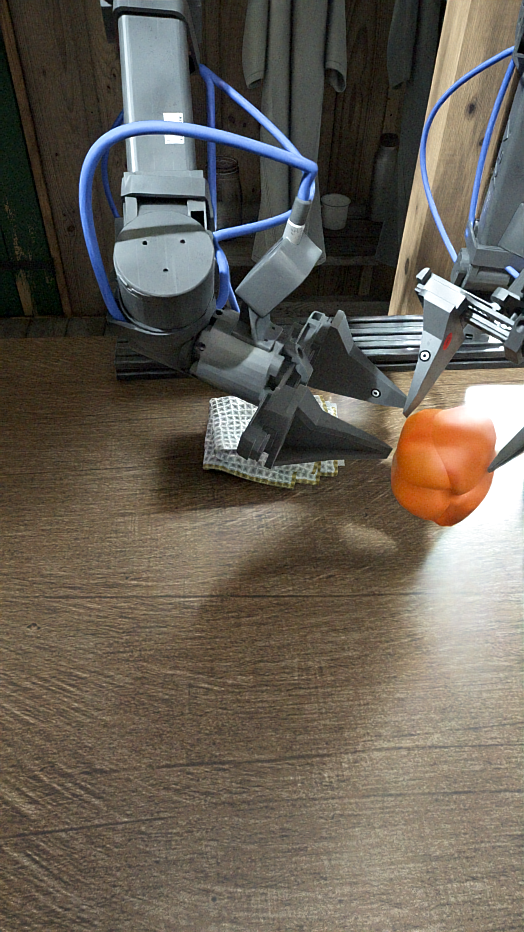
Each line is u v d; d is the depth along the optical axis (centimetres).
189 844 49.0
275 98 162.4
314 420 43.9
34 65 190.6
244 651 59.9
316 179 179.1
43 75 192.5
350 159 214.3
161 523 70.0
